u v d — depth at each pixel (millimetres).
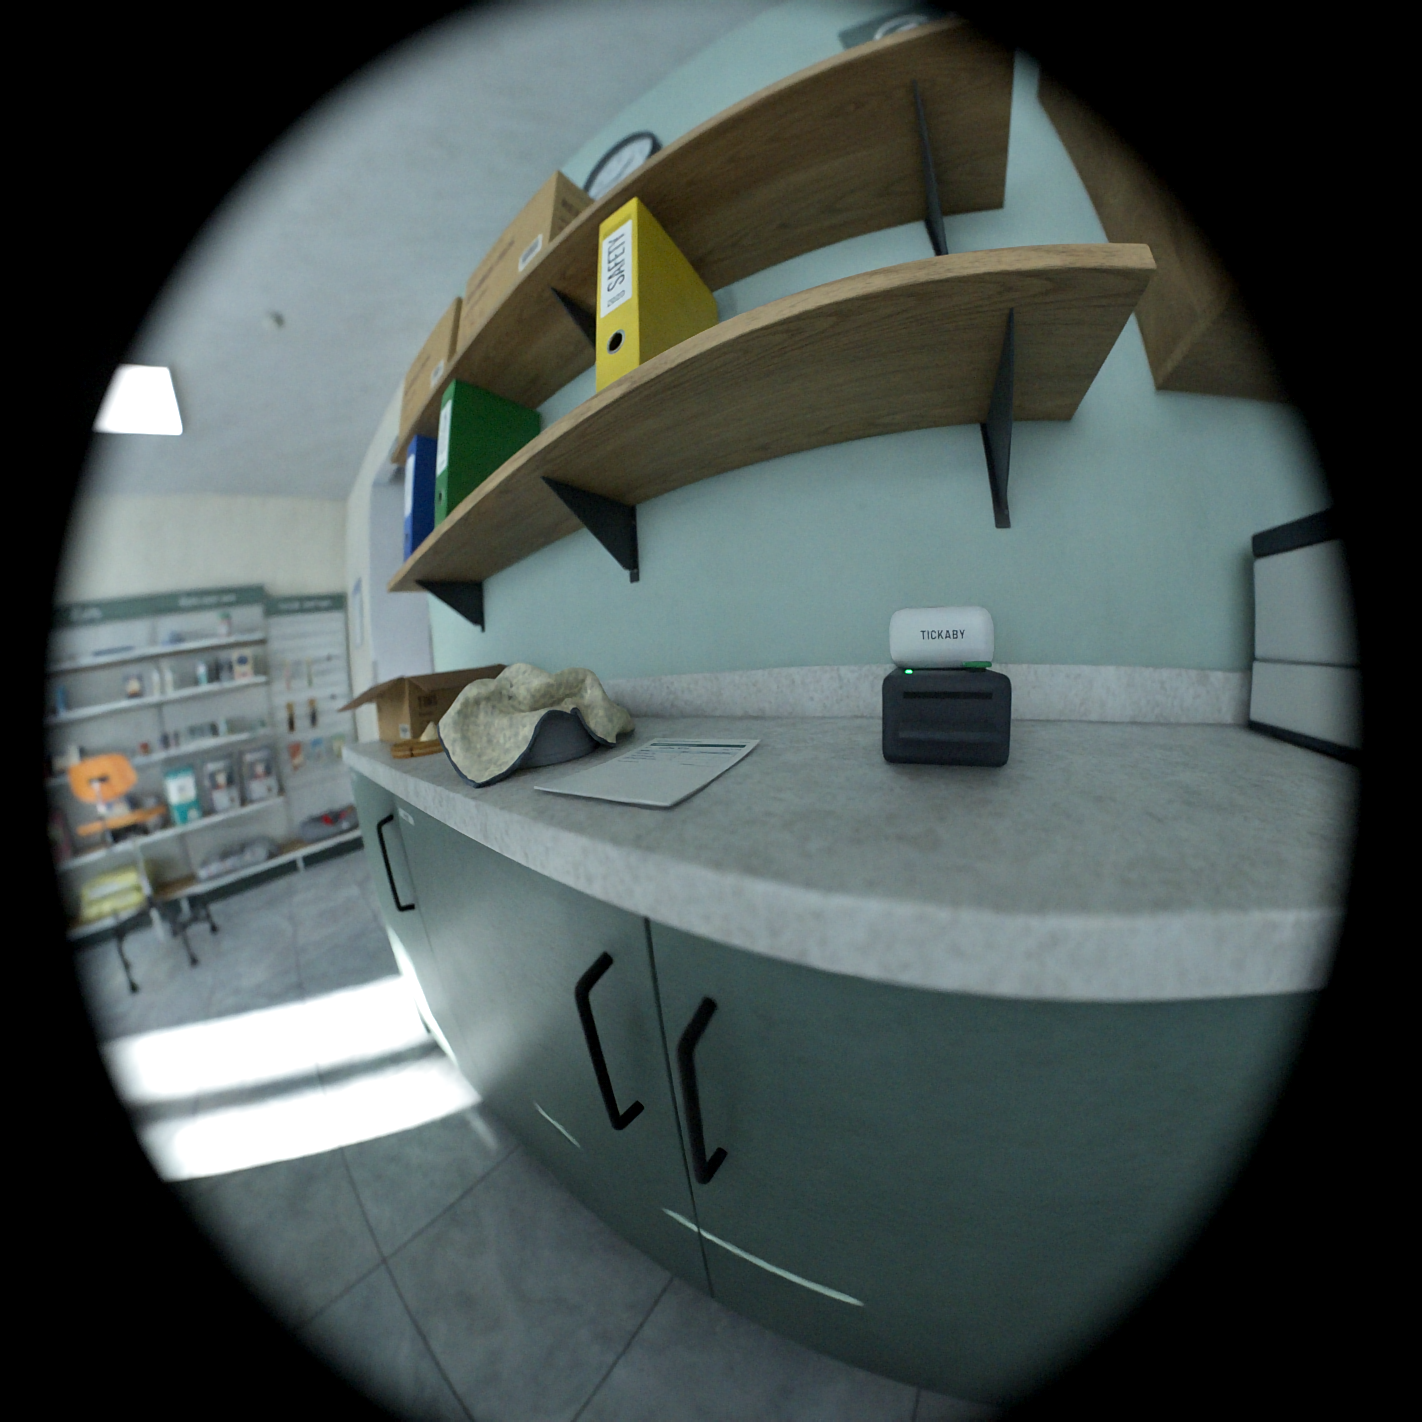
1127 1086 91
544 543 895
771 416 467
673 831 242
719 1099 235
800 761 373
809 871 180
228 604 1597
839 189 336
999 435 356
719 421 478
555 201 417
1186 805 139
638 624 797
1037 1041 121
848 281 246
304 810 2253
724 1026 220
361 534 2103
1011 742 350
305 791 2269
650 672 798
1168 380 212
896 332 284
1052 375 270
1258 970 50
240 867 1529
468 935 438
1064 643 409
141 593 976
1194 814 127
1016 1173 124
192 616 1355
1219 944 64
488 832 317
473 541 768
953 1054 145
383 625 2131
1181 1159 64
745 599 667
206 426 886
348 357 1155
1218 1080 60
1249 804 107
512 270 493
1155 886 96
